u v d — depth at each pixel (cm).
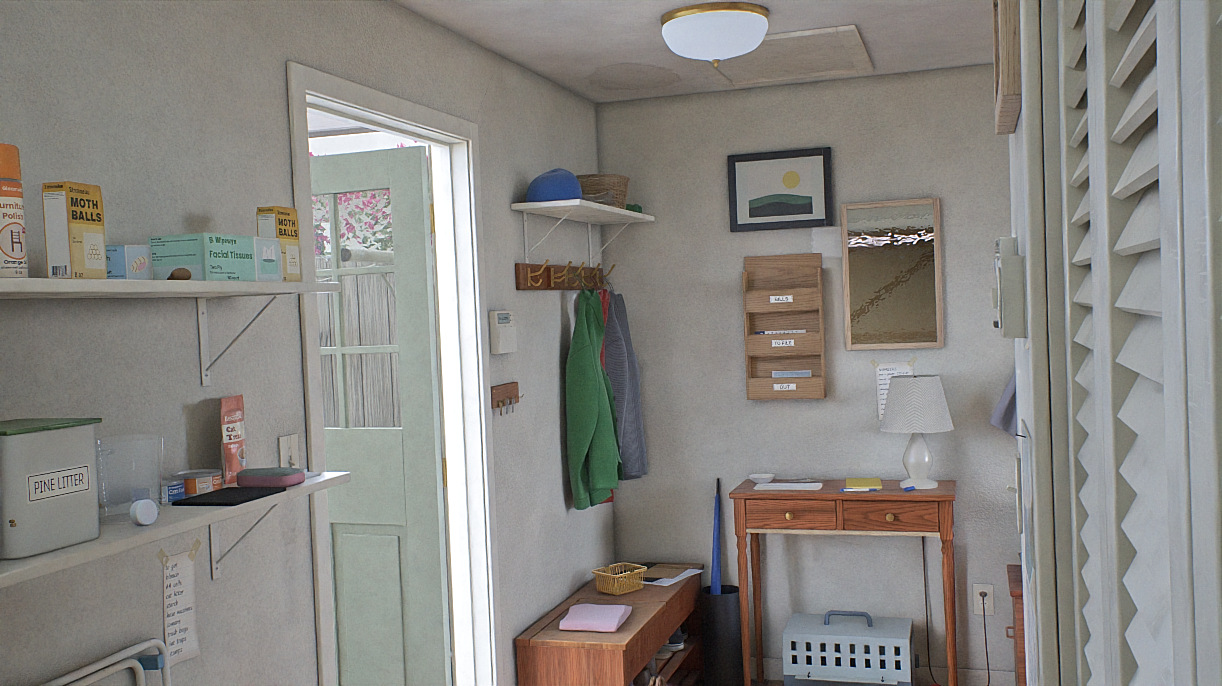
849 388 451.1
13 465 159.6
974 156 433.7
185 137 226.3
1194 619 43.7
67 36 198.0
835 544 455.6
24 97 188.7
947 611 412.4
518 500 383.2
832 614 437.0
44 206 175.6
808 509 424.6
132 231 211.3
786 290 449.0
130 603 208.1
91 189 180.2
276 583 250.7
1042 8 97.8
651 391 474.8
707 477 469.5
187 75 227.5
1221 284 38.0
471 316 354.2
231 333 238.1
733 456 466.0
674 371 471.5
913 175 440.4
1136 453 64.1
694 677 460.5
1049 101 98.0
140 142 214.1
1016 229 163.0
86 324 199.8
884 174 443.5
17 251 163.4
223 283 196.7
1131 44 61.3
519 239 391.0
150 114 217.0
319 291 225.5
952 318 438.7
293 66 260.6
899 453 446.8
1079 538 94.3
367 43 295.9
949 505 409.9
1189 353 41.8
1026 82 99.1
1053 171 98.2
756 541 458.5
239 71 243.7
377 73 300.3
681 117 465.7
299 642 258.5
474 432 355.8
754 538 458.6
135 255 192.9
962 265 436.7
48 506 164.4
